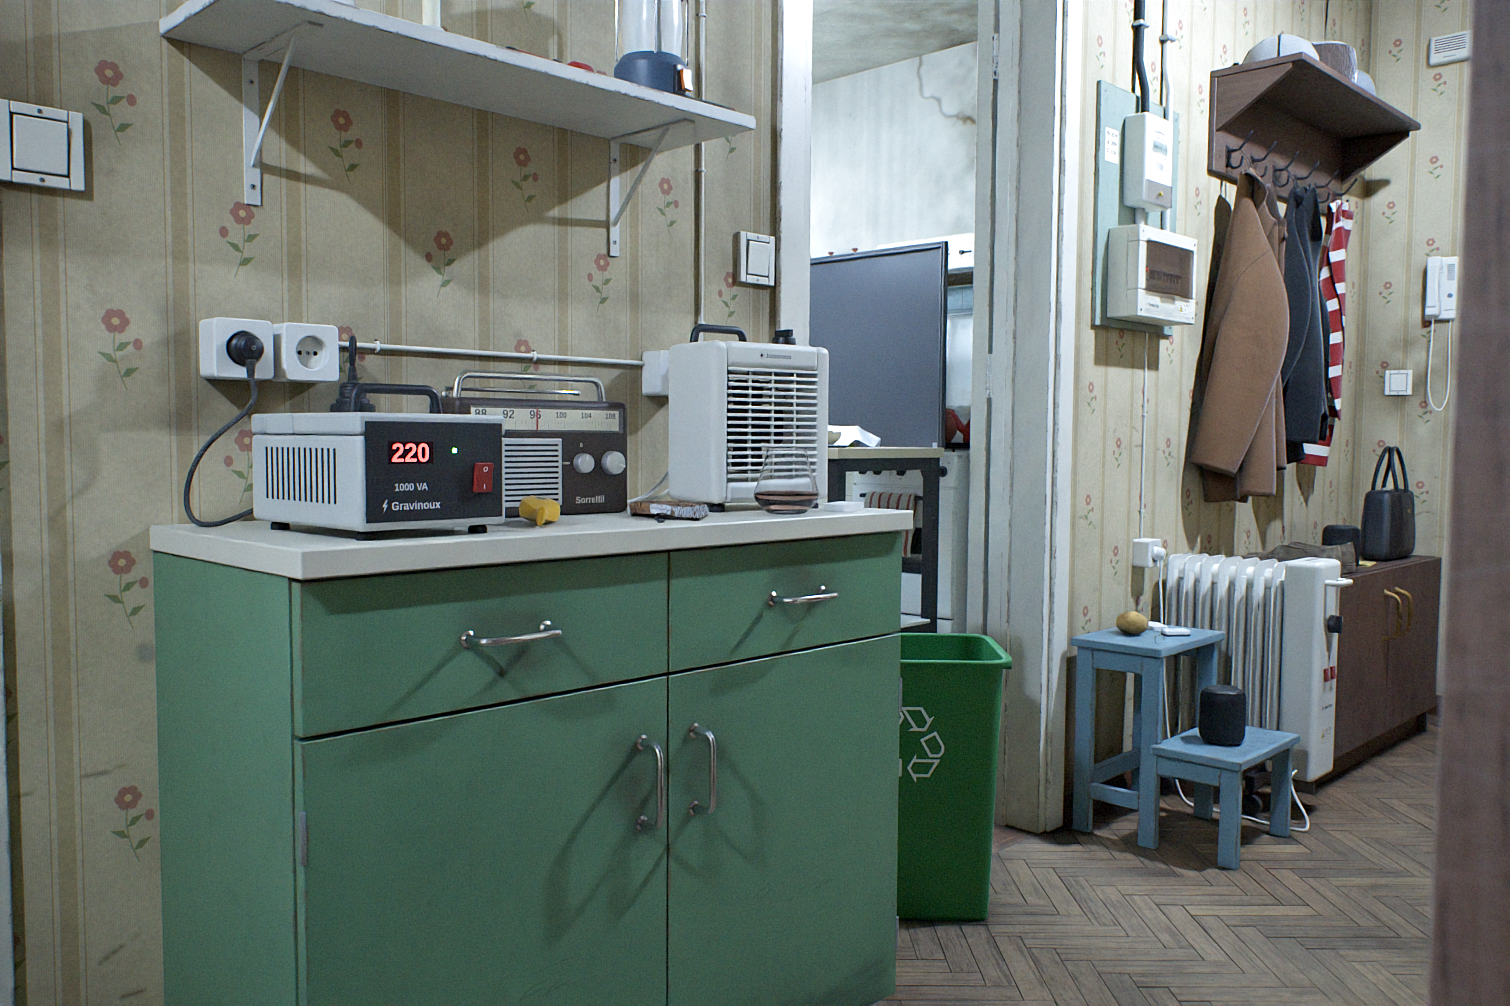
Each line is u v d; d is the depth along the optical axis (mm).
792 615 1573
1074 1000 1936
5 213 1231
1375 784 3167
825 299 4795
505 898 1273
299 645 1100
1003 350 2764
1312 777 2837
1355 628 3172
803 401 1718
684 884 1458
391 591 1161
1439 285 3896
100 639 1316
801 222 2066
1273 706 2909
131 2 1306
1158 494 3090
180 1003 1346
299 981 1129
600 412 1588
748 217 1990
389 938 1178
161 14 1328
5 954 1255
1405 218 3977
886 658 1720
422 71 1451
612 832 1373
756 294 2012
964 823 2224
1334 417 3665
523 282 1682
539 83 1497
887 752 1733
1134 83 2893
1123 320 2890
